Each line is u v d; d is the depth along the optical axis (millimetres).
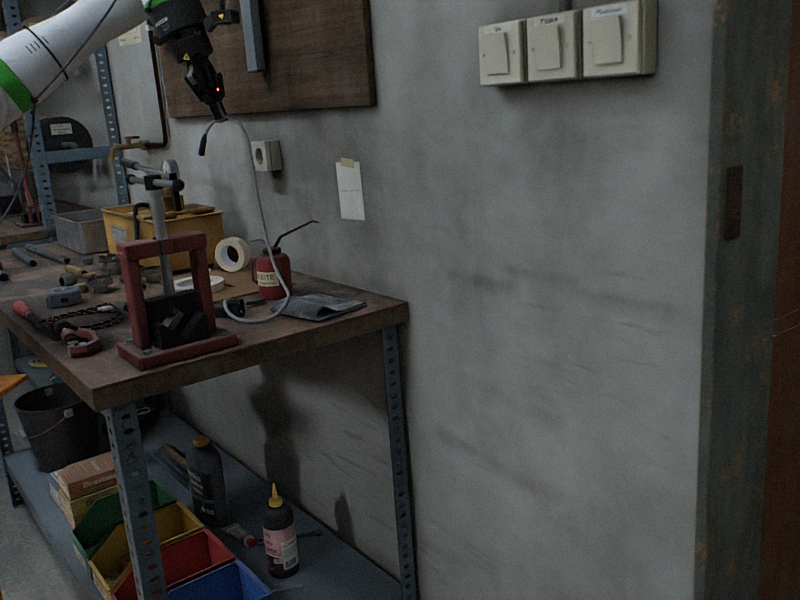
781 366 1276
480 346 1351
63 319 1425
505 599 1446
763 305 1040
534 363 1249
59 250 2386
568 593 1299
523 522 1357
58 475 2059
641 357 1075
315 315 1392
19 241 2529
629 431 1120
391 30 1366
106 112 2634
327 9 1481
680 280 999
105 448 2546
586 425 1186
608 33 955
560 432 1235
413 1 1303
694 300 988
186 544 1748
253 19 1660
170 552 1726
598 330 1126
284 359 1998
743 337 1020
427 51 1300
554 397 1229
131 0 1475
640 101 991
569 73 1024
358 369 1705
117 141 2672
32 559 2251
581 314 1147
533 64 1071
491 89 1199
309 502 2058
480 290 1319
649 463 1102
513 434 1328
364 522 1832
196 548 1765
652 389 1071
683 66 933
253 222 1975
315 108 1590
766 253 1022
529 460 1309
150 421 2680
